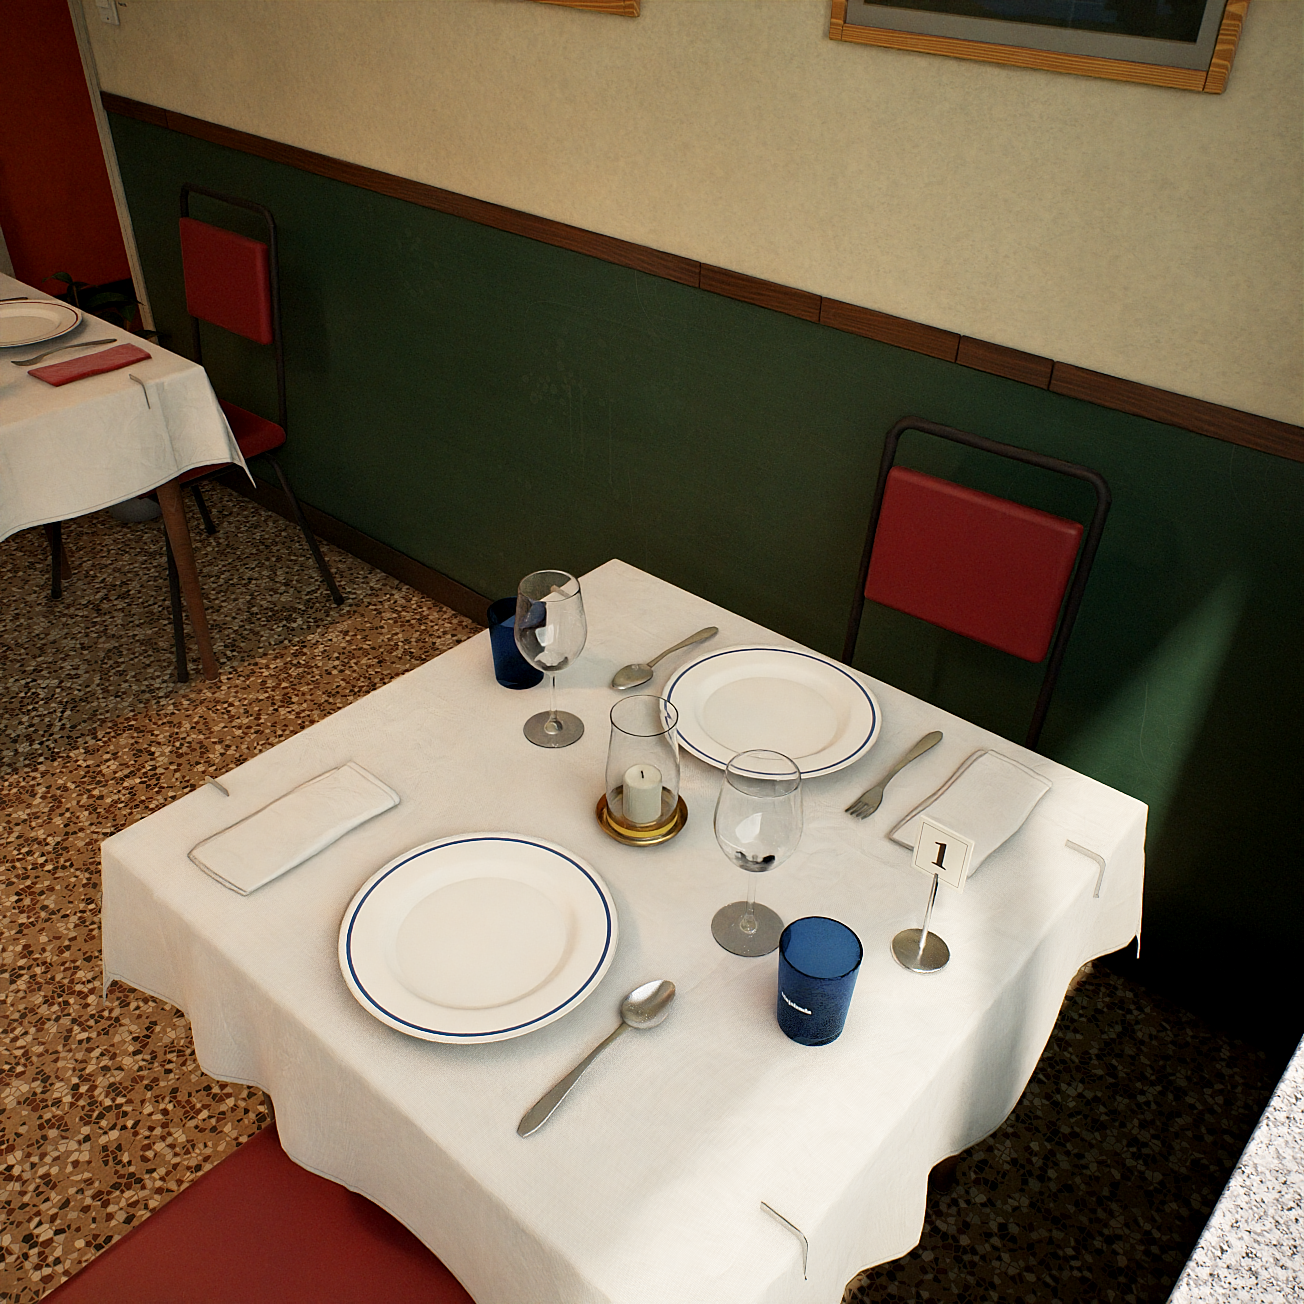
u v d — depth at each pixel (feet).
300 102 8.583
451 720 4.883
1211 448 5.465
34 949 7.051
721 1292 3.039
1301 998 6.389
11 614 9.872
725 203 6.602
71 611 9.928
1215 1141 6.211
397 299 8.820
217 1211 4.168
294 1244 4.079
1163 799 6.410
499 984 3.769
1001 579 5.872
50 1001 6.754
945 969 3.894
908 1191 3.637
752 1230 3.168
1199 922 6.597
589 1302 3.101
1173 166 5.076
